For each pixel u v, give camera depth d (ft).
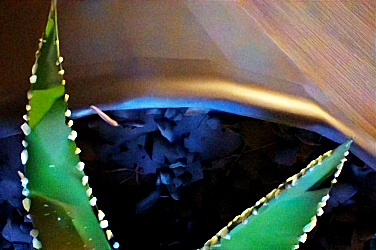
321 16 1.477
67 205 0.339
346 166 0.424
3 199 0.399
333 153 0.298
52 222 0.347
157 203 0.415
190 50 0.389
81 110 0.339
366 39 1.453
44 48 0.280
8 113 0.343
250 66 0.391
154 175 0.404
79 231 0.356
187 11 0.435
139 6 0.429
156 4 0.436
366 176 0.433
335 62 1.468
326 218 0.445
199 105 0.348
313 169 0.306
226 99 0.348
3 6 0.455
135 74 0.352
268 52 0.432
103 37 0.393
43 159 0.316
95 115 0.376
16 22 0.428
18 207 0.401
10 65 0.385
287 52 1.494
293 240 0.354
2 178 0.391
